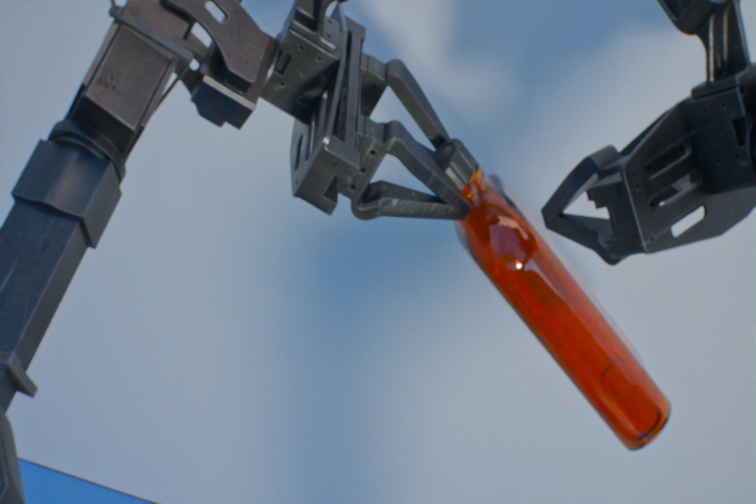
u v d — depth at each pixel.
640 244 0.672
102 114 0.707
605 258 0.731
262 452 1.248
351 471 1.223
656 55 0.942
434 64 1.001
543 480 1.157
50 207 0.709
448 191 0.813
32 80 1.128
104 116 0.708
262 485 1.269
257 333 1.181
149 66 0.722
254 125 1.078
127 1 0.755
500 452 1.157
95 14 1.076
